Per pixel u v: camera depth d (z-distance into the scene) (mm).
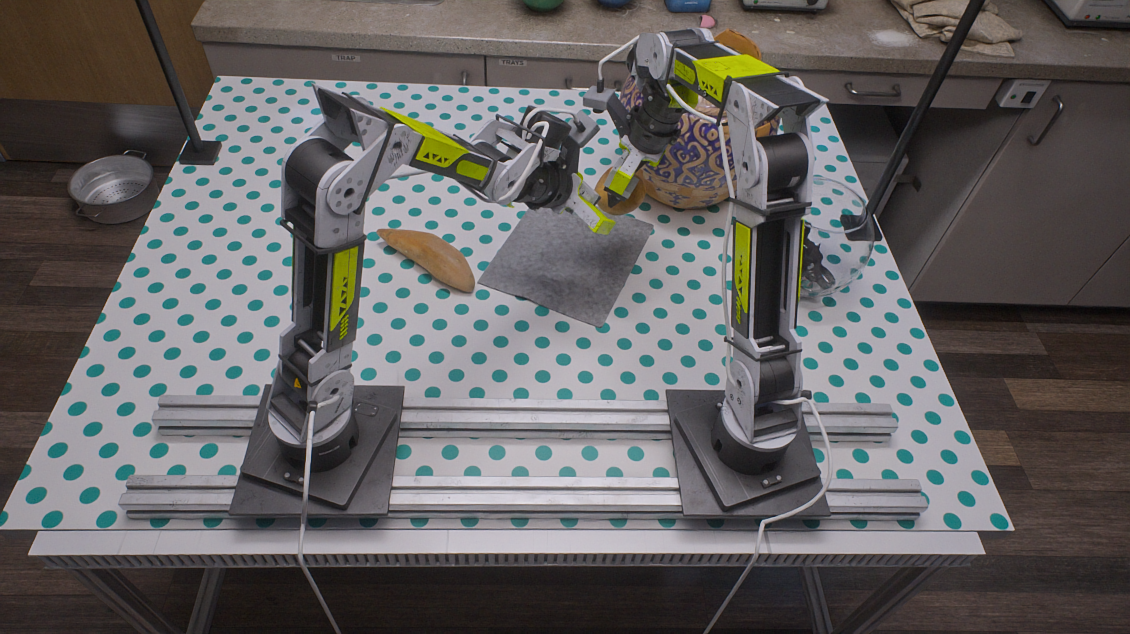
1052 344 2299
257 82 1524
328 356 803
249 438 996
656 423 1002
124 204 2351
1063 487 1976
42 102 2376
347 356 831
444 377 1078
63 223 2384
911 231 2224
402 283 1192
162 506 891
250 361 1077
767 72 796
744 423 885
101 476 949
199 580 1687
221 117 1442
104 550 892
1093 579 1816
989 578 1801
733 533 952
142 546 898
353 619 1651
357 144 1414
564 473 990
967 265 2128
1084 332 2340
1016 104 1694
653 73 949
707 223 1328
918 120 1150
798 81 764
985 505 997
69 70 2292
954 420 1083
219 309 1135
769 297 869
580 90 1576
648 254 1268
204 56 2260
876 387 1113
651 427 1006
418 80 1643
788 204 783
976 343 2284
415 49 1564
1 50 2240
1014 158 1835
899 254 2290
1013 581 1800
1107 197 1938
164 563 917
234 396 990
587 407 1012
